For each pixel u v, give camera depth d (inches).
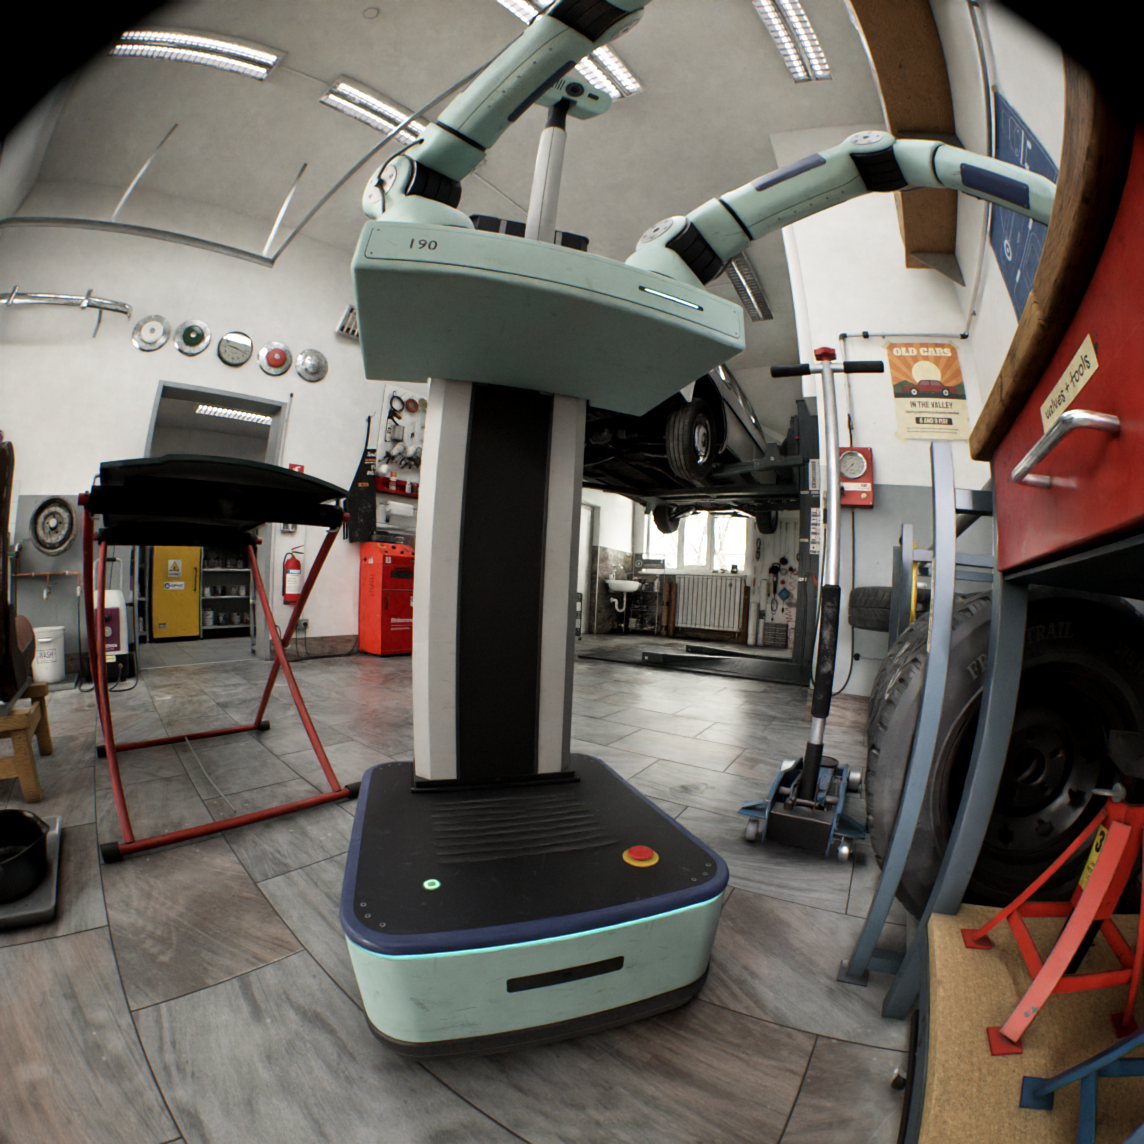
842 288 76.39
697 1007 22.21
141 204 52.14
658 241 21.79
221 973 18.96
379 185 15.49
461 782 30.14
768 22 29.46
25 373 46.65
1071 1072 4.21
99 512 23.66
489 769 30.84
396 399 159.62
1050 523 9.52
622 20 7.51
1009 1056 7.46
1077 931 8.19
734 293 168.67
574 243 28.02
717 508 226.76
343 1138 11.16
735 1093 15.56
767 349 214.94
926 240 52.57
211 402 107.84
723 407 129.96
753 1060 17.62
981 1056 8.15
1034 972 9.23
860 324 76.10
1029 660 18.62
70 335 55.16
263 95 41.25
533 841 24.02
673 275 20.99
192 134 40.90
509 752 31.20
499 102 12.35
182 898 24.32
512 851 22.81
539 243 16.43
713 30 37.33
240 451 190.32
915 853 22.47
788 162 73.82
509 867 21.25
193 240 61.81
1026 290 29.25
